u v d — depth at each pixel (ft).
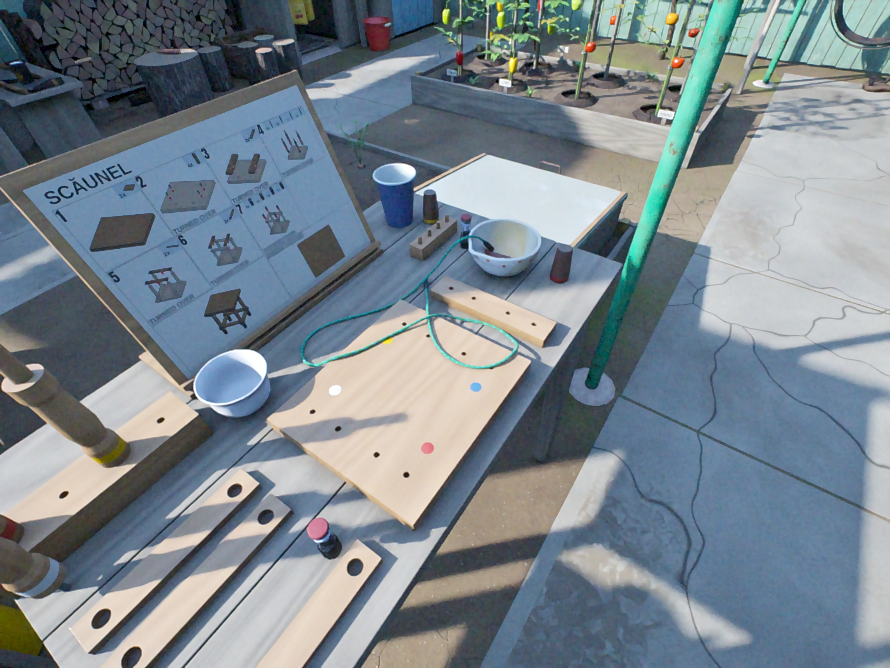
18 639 3.386
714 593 3.755
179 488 1.892
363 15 14.888
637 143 9.144
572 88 10.680
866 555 3.933
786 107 11.000
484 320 2.531
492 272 2.710
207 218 2.170
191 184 2.100
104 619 1.564
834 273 6.590
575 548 4.024
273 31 13.829
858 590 3.747
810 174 8.656
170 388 2.262
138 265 1.978
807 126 10.196
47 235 1.740
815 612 3.645
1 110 9.613
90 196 1.824
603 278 2.787
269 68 12.153
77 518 1.677
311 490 1.873
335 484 1.889
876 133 9.867
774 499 4.294
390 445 1.916
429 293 2.724
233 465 1.967
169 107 10.799
